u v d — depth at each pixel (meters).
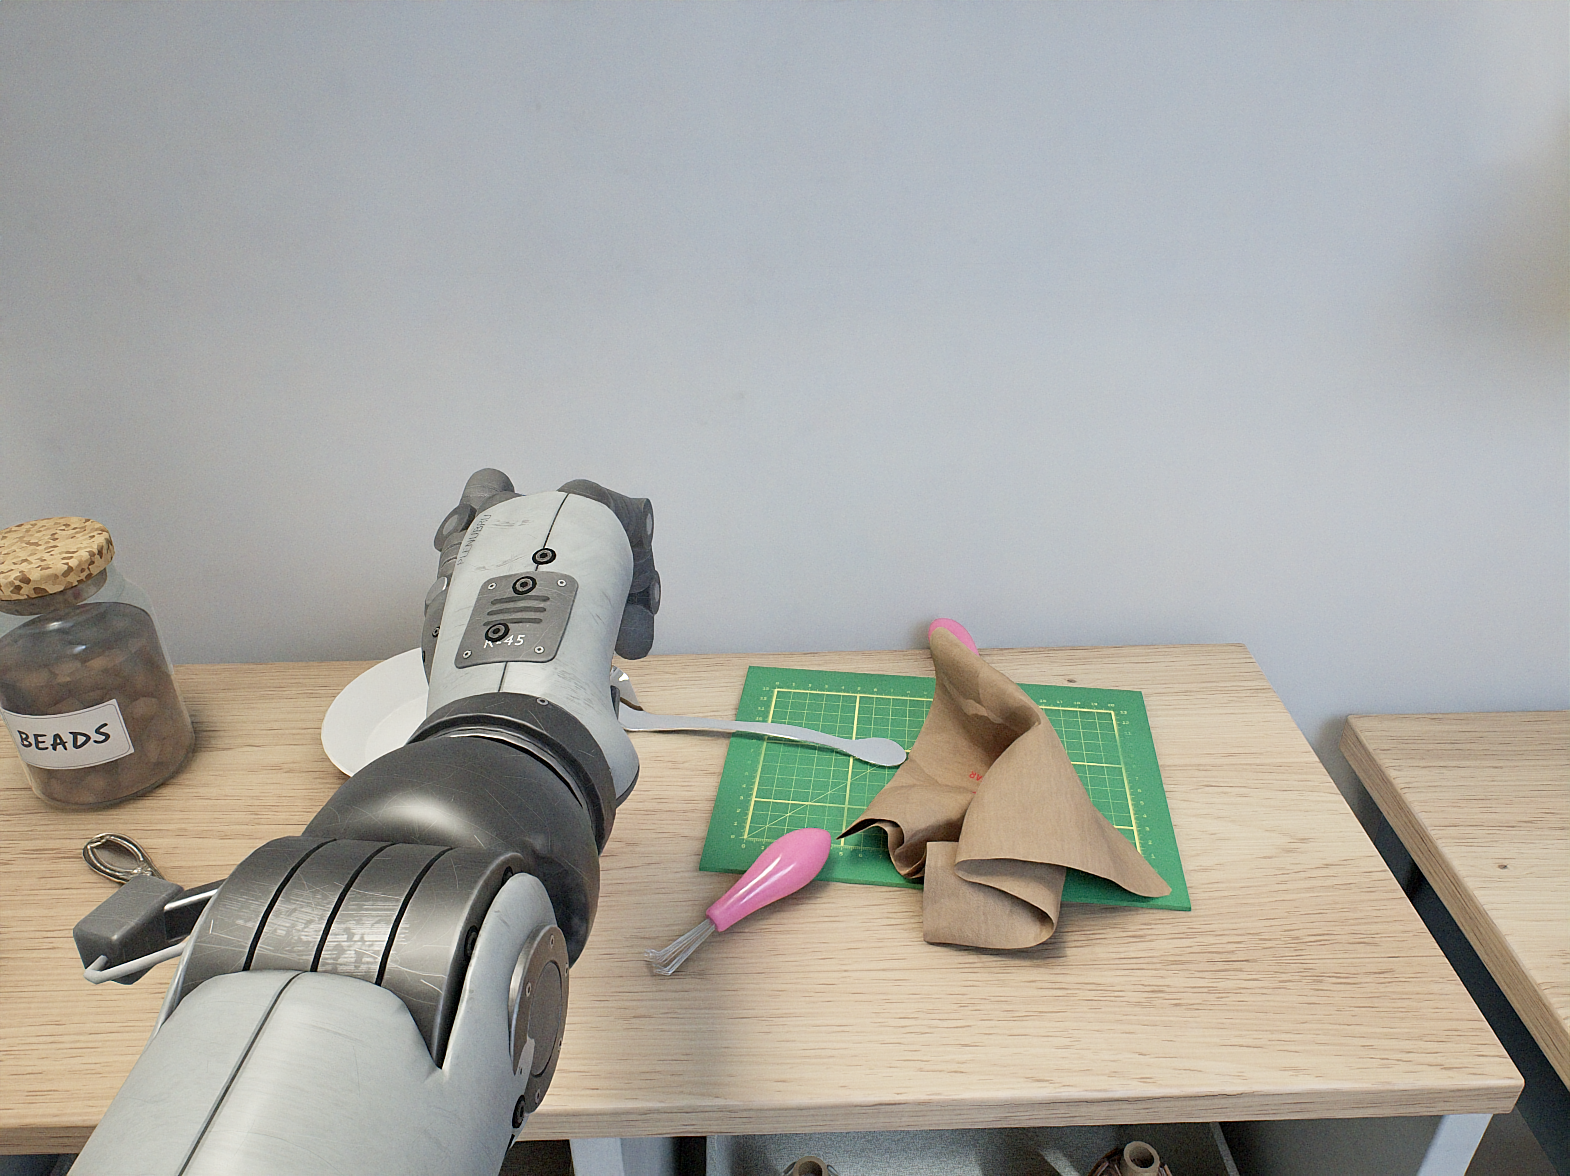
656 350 0.683
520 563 0.409
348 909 0.253
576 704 0.368
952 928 0.554
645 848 0.616
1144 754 0.673
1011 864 0.562
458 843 0.281
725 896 0.565
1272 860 0.606
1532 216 0.657
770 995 0.536
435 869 0.264
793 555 0.755
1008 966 0.549
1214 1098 0.495
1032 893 0.547
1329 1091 0.495
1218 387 0.704
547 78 0.607
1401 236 0.660
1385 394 0.709
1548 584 0.781
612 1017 0.526
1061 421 0.712
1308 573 0.772
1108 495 0.739
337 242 0.647
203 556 0.744
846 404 0.703
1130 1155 0.694
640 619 0.524
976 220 0.650
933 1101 0.492
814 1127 0.498
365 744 0.682
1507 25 0.606
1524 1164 1.112
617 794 0.368
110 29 0.590
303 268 0.654
